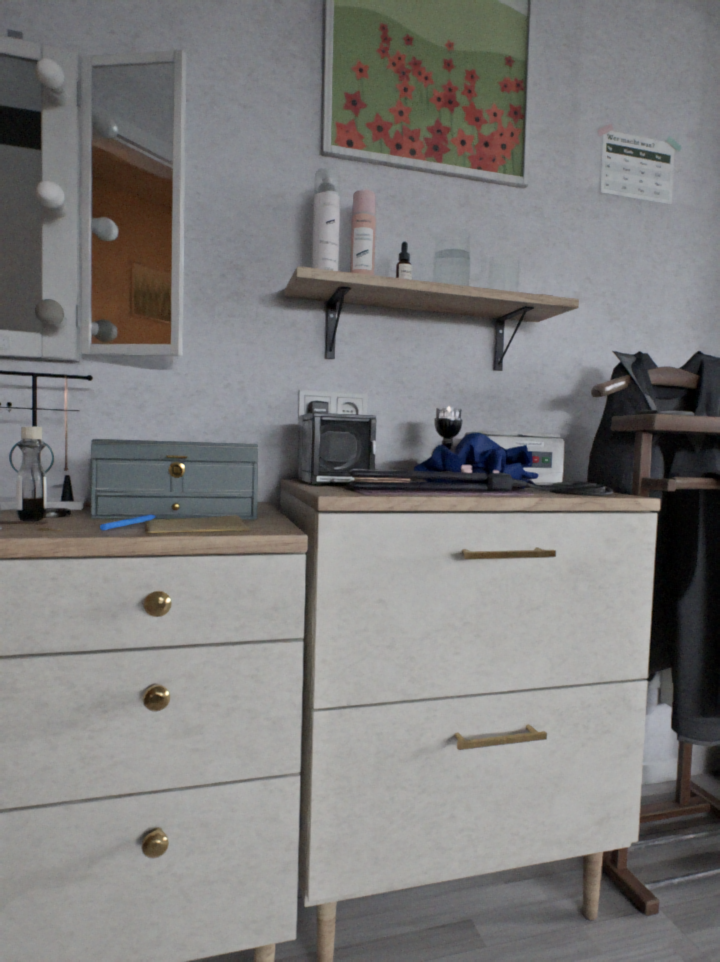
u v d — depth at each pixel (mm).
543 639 983
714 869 1222
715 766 1655
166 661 780
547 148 1394
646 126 1464
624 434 1275
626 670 1033
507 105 1350
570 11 1388
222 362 1222
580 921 1111
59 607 740
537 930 1087
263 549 801
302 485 1073
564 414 1451
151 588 769
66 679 748
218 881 818
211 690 799
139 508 921
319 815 894
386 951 1031
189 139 1178
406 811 934
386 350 1317
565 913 1129
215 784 813
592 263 1446
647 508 1019
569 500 975
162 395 1194
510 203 1376
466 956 1026
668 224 1499
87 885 771
